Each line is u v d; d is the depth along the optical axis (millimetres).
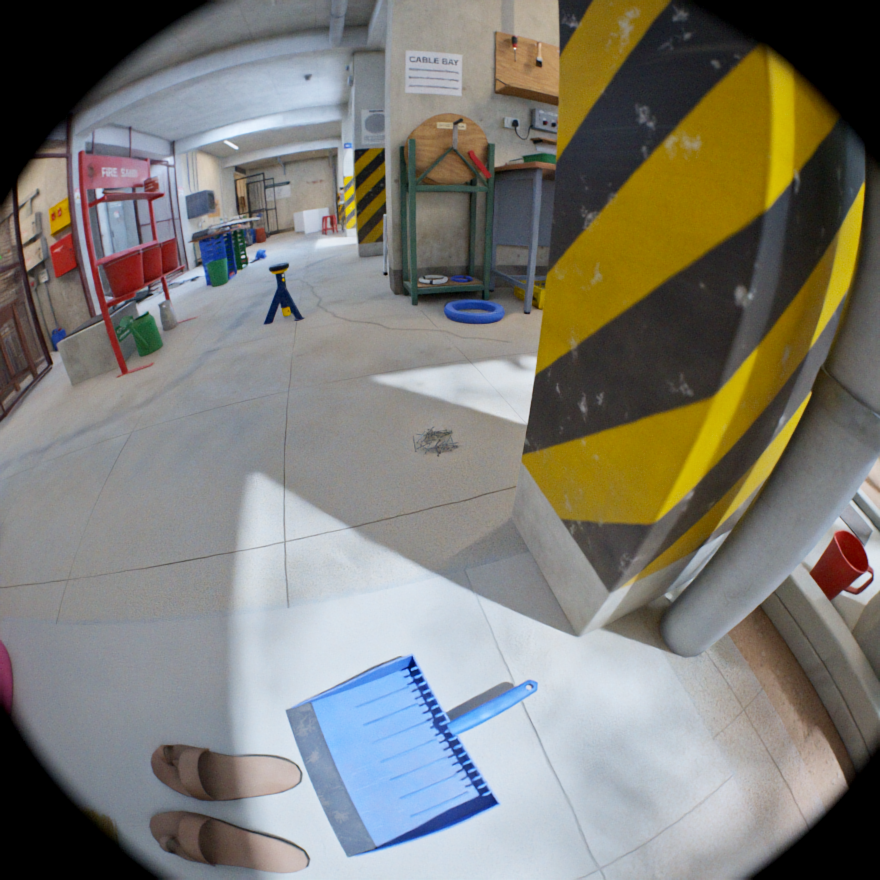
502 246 2013
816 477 236
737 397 245
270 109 3512
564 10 168
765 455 354
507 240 1938
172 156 3432
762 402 269
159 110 1939
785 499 277
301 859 219
